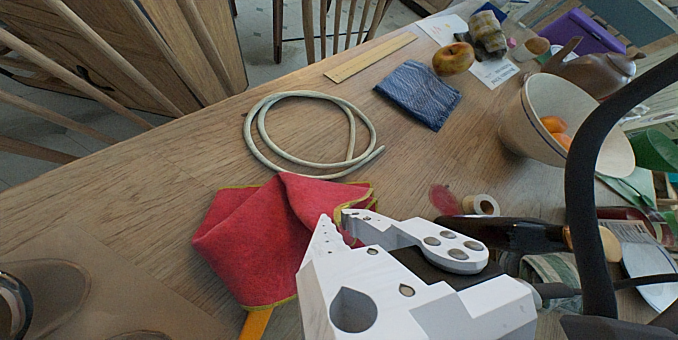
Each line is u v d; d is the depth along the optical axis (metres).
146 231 0.165
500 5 0.605
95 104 0.813
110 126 0.799
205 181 0.193
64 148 0.726
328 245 0.088
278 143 0.233
